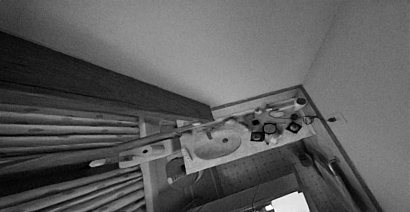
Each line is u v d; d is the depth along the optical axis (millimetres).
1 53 137
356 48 260
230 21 217
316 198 1445
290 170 1553
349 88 336
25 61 150
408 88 204
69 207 780
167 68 281
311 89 582
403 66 196
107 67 234
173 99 364
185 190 1483
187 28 207
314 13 251
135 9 164
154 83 318
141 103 264
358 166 495
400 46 188
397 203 370
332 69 367
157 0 161
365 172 464
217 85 423
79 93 181
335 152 652
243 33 249
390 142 290
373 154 370
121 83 244
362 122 350
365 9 210
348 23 251
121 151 1009
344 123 444
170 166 1182
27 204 648
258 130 918
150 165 1259
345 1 236
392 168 322
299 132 911
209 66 316
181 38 221
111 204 913
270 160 1596
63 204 756
